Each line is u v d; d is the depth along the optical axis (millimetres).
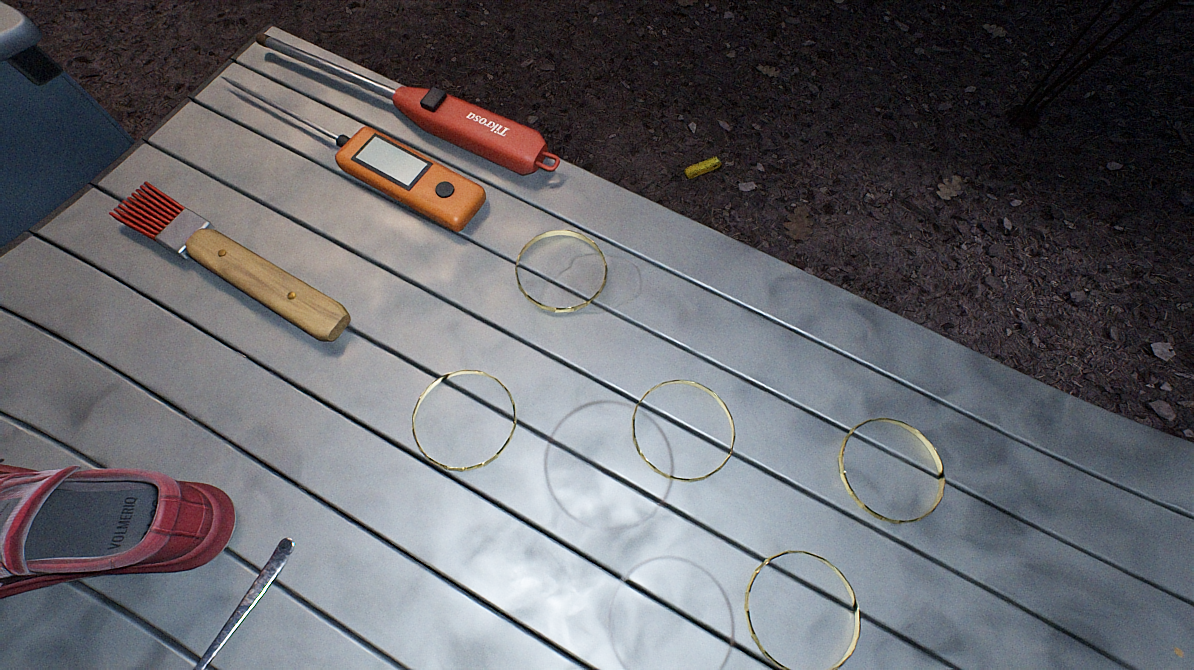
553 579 348
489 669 329
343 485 367
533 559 352
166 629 334
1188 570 362
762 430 386
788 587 349
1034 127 1542
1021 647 341
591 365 401
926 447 384
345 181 456
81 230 433
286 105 484
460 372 392
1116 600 353
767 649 336
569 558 353
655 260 435
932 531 363
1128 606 352
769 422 388
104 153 568
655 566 352
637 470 374
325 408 385
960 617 345
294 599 341
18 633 335
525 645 334
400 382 393
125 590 341
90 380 389
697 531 361
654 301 421
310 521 358
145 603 339
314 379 393
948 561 357
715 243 441
